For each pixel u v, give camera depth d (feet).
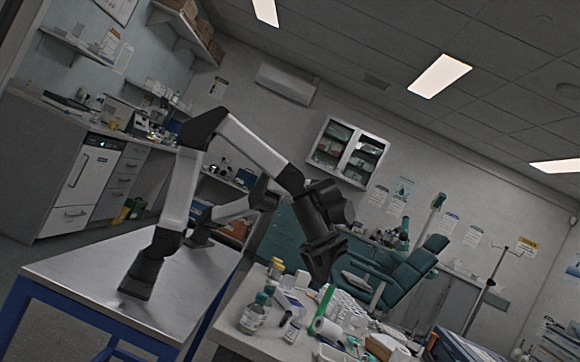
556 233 18.230
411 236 18.342
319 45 14.475
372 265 12.790
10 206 8.858
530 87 10.315
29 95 9.116
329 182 3.215
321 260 3.097
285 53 17.344
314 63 16.802
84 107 9.988
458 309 16.887
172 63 16.131
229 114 3.088
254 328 3.015
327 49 14.489
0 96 8.880
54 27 9.482
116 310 2.566
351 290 11.004
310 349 3.304
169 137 15.989
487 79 10.985
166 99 13.730
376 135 18.437
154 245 3.038
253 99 18.560
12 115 8.887
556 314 16.611
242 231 16.931
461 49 10.076
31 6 8.781
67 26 9.857
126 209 13.786
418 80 13.210
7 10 18.820
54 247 9.395
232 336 2.876
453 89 12.710
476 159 18.341
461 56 10.420
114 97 11.292
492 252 18.267
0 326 2.548
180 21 13.374
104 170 10.374
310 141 18.486
